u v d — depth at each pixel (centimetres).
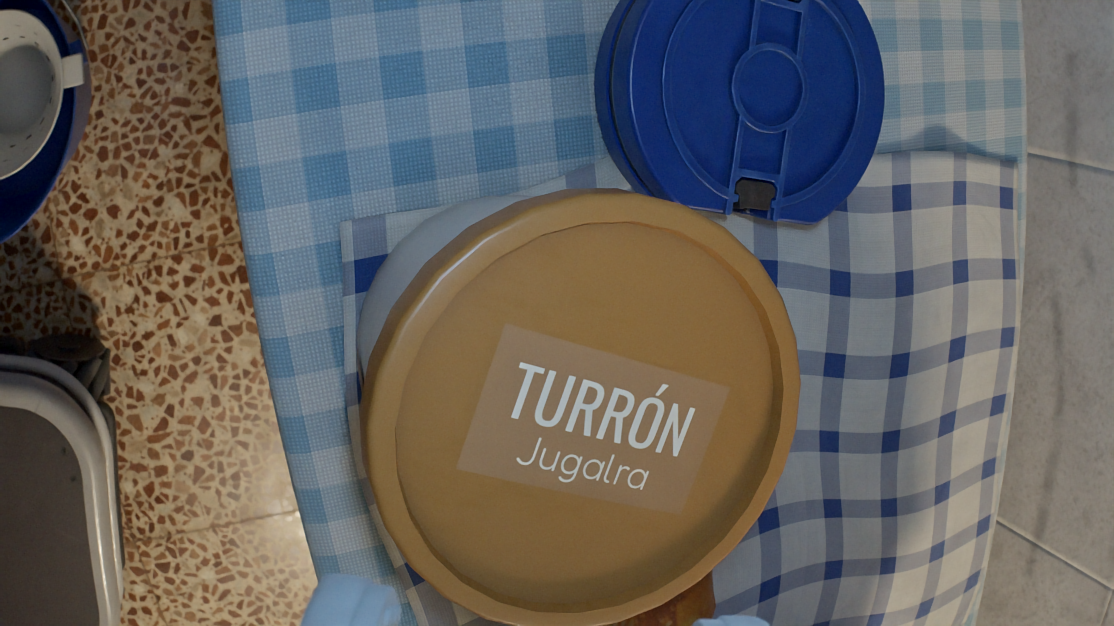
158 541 116.6
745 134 31.2
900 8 36.8
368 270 30.7
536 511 24.0
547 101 31.8
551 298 22.9
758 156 31.6
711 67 30.3
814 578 43.2
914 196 39.2
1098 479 45.8
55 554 87.0
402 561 33.7
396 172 30.4
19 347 94.1
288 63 28.0
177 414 113.9
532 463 23.6
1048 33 43.8
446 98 30.4
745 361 25.4
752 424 26.0
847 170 32.9
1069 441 48.0
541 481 23.8
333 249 30.2
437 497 22.9
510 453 23.3
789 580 42.5
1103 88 40.9
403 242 29.7
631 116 29.6
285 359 30.4
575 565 24.8
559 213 22.1
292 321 30.2
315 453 31.7
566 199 22.2
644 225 23.2
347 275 30.4
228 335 114.4
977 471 46.3
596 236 23.0
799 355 39.0
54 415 84.3
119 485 103.8
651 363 24.3
